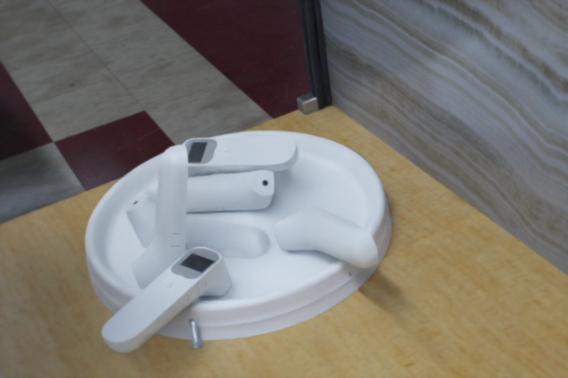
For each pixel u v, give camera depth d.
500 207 0.944
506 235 0.945
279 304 0.862
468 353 0.819
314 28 1.144
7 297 0.963
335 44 1.133
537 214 0.891
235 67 3.287
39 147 2.998
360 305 0.887
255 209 1.005
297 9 3.625
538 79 0.815
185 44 3.492
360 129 1.146
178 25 3.641
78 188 2.771
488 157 0.929
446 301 0.877
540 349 0.812
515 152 0.886
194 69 3.314
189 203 1.000
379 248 0.931
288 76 3.182
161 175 0.869
